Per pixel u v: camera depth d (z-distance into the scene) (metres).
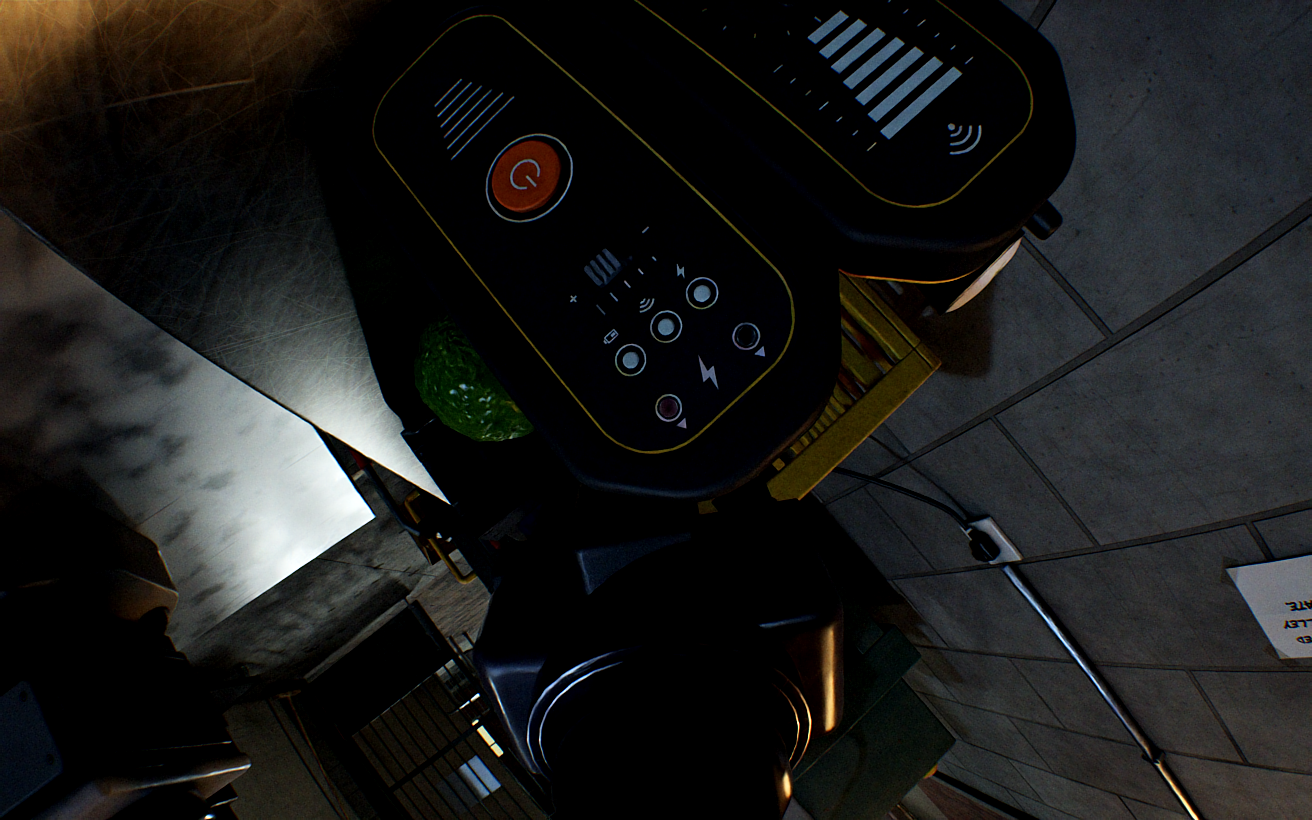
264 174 0.136
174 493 0.347
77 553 0.262
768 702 0.130
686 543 0.141
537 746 0.133
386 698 3.826
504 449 0.296
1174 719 0.652
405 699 6.465
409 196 0.128
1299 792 0.456
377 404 0.270
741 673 0.126
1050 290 0.494
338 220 0.169
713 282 0.110
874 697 1.156
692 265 0.111
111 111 0.091
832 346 0.103
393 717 5.850
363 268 0.195
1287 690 0.437
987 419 0.686
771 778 0.109
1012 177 0.097
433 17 0.129
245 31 0.102
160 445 0.306
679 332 0.111
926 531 0.997
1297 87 0.217
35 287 0.176
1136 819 0.901
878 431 0.930
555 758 0.121
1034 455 0.647
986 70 0.100
